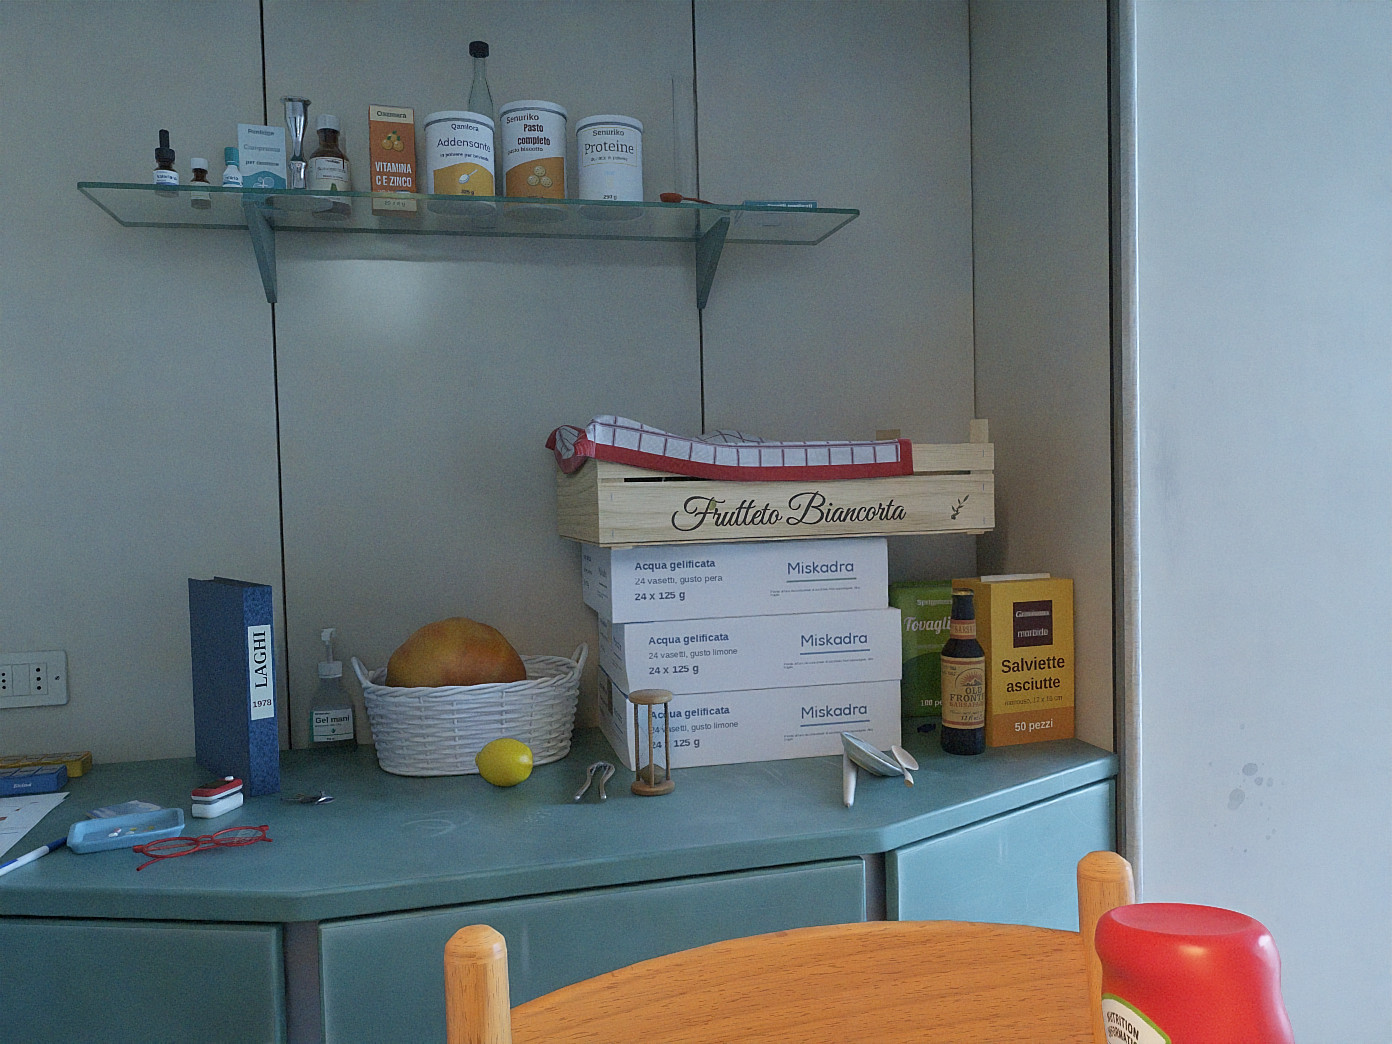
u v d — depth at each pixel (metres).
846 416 1.812
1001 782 1.357
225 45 1.577
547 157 1.536
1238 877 1.534
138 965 1.060
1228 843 1.528
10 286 1.525
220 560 1.599
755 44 1.755
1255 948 0.337
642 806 1.292
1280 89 1.506
